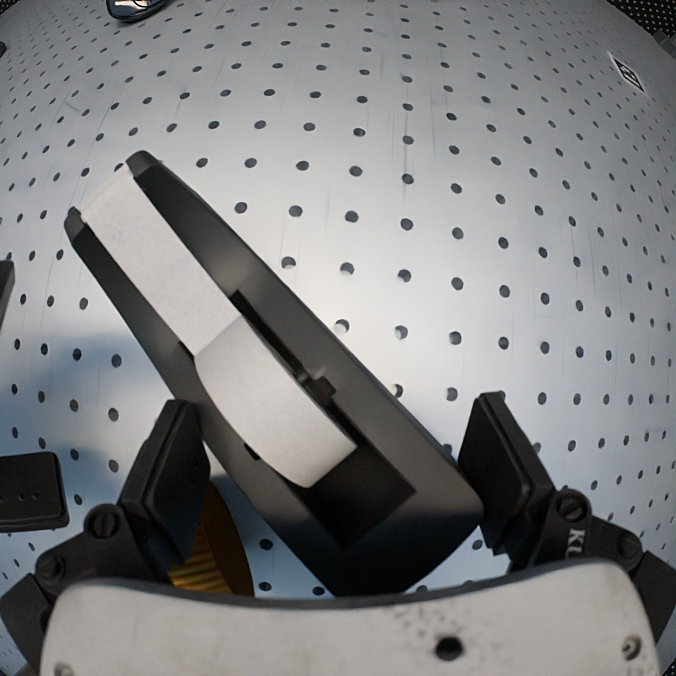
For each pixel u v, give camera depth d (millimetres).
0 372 135
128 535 58
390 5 179
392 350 155
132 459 141
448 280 160
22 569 122
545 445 157
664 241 180
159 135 155
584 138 180
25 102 149
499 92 176
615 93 195
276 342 142
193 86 160
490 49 182
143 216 91
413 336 156
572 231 170
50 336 141
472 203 165
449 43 178
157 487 70
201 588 88
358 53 170
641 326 170
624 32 231
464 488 91
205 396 109
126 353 145
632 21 253
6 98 148
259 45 166
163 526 70
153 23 163
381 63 170
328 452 94
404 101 168
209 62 162
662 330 172
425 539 88
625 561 51
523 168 171
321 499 119
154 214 92
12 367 137
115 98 155
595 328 166
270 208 156
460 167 167
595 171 178
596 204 175
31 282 142
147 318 111
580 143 179
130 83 157
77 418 139
